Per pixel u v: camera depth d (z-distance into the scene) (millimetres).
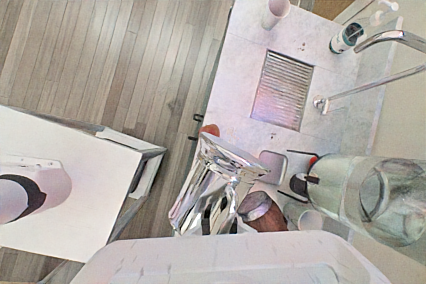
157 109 1439
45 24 1308
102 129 1232
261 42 618
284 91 635
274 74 631
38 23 1301
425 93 500
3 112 576
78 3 1343
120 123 1391
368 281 98
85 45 1350
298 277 112
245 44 608
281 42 631
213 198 209
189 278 114
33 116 590
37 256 1300
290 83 641
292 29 638
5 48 1267
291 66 643
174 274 117
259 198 526
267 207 495
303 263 120
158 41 1440
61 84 1322
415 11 583
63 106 1324
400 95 557
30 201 470
